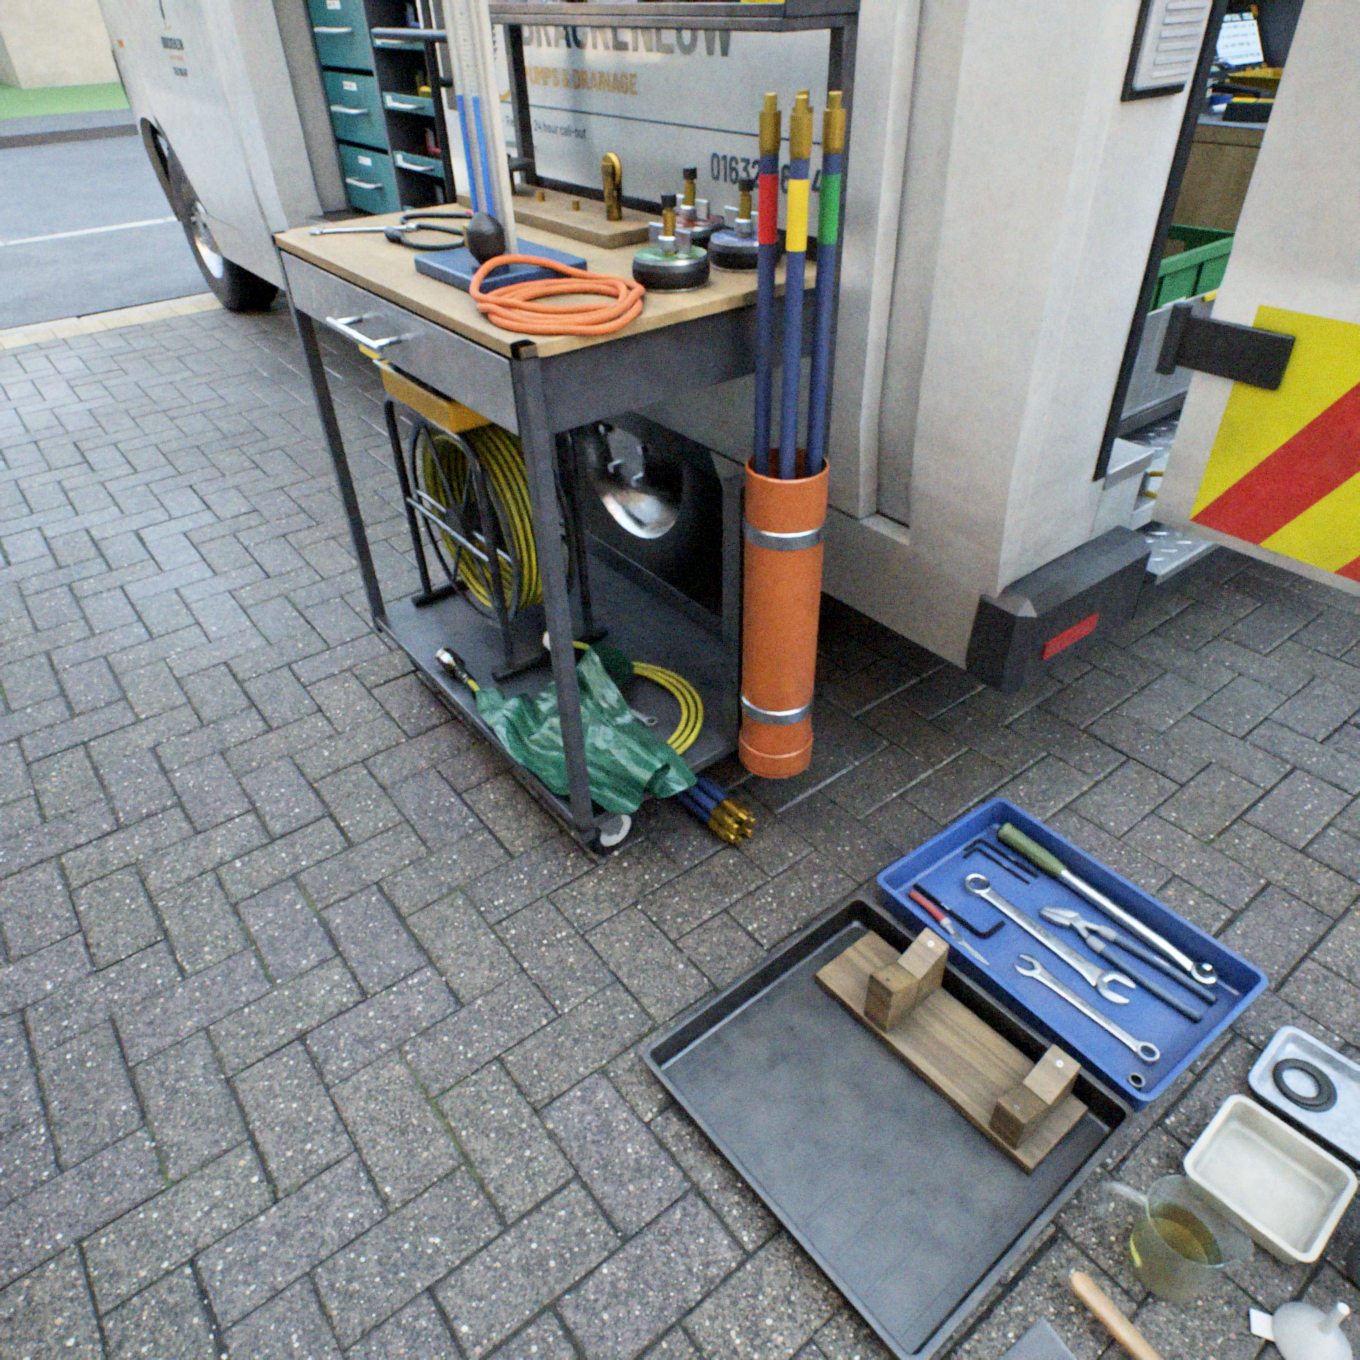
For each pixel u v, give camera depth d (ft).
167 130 11.920
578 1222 3.647
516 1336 3.350
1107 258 3.637
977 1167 3.756
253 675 6.601
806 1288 3.441
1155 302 5.059
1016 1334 3.311
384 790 5.649
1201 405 3.804
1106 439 4.257
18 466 9.659
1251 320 3.541
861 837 5.220
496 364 3.448
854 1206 3.650
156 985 4.566
